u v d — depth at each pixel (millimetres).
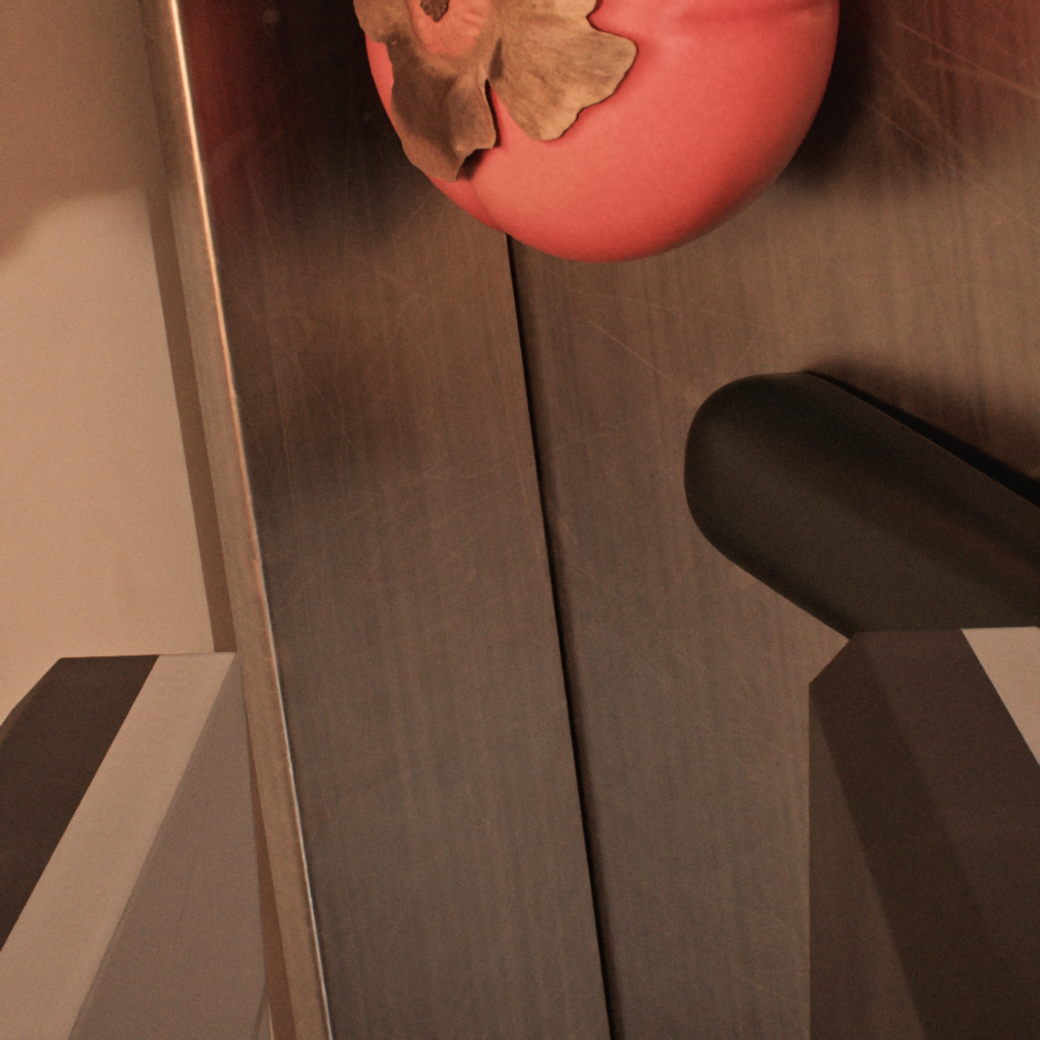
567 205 367
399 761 443
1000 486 362
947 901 77
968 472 365
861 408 384
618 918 469
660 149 356
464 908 454
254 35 418
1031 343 366
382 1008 444
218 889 98
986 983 71
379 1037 444
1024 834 81
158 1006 83
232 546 429
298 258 425
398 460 440
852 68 382
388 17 378
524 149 364
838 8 368
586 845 472
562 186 365
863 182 385
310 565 430
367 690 439
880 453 371
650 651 446
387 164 435
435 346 443
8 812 87
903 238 381
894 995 78
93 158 424
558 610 464
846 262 391
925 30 370
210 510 442
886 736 92
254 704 434
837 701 100
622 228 368
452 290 445
